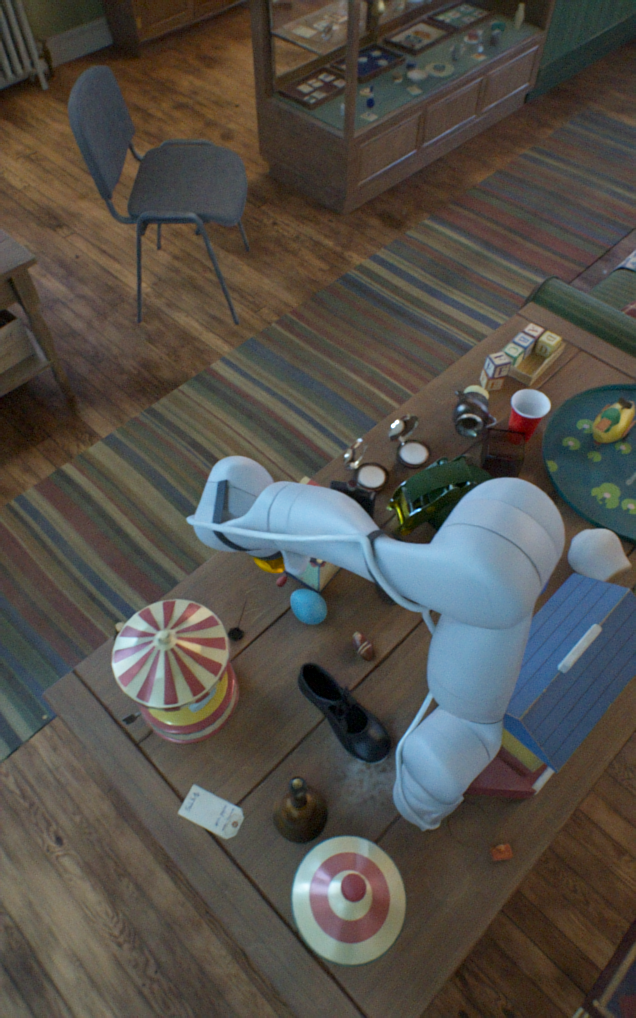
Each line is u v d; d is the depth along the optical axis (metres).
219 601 1.320
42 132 3.792
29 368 2.481
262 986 1.608
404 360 2.743
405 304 2.930
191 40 4.394
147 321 2.909
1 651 2.083
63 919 1.691
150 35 4.195
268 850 1.077
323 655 1.255
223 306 2.953
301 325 2.869
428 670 0.724
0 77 3.855
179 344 2.826
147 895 1.717
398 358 2.750
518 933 1.657
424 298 2.950
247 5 4.625
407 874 1.055
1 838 1.796
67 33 4.170
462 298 2.945
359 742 1.131
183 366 2.755
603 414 1.414
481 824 1.092
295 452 2.492
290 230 3.247
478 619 0.532
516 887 1.043
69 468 2.470
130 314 2.936
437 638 0.684
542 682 1.022
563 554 1.363
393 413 1.579
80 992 1.608
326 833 1.089
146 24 4.137
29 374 2.464
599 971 1.611
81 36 4.232
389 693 1.213
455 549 0.513
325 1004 0.966
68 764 1.898
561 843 1.764
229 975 1.621
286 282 3.034
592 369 1.646
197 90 4.025
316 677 1.208
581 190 3.375
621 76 4.021
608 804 1.814
